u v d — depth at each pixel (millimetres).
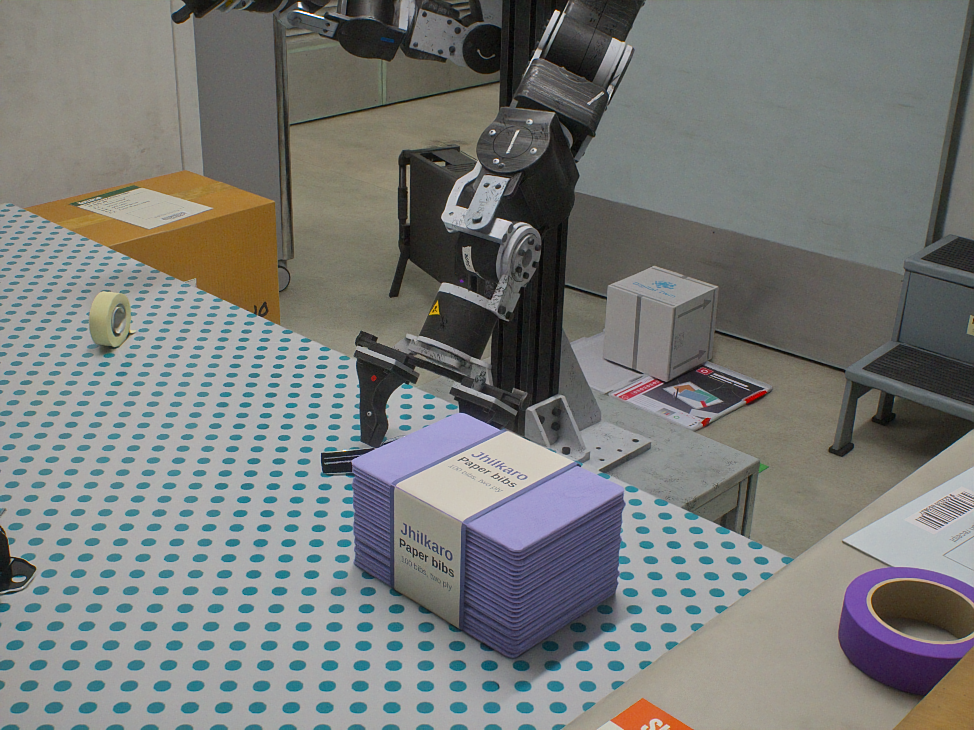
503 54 1425
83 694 843
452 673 873
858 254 2879
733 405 2828
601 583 941
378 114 5039
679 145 3077
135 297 1455
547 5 1369
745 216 3026
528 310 1514
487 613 888
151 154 2556
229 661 878
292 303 3287
